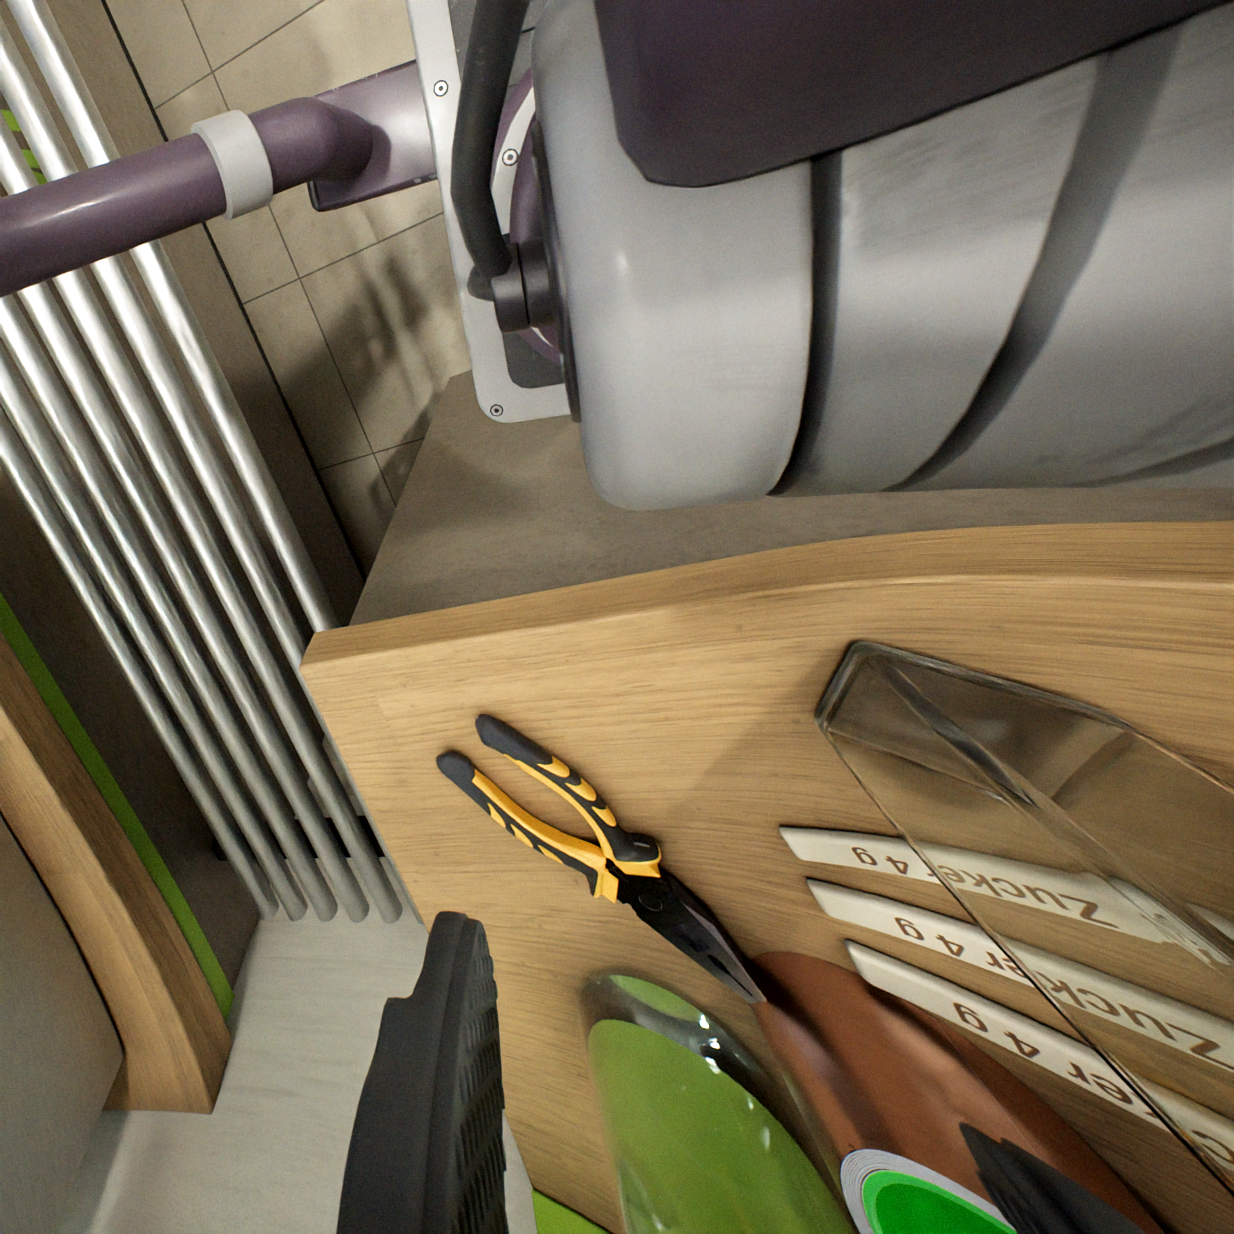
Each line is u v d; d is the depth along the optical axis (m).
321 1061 0.658
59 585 0.681
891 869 0.362
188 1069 0.664
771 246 0.068
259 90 1.180
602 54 0.075
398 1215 0.107
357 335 1.291
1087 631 0.306
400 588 0.528
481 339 0.257
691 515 0.457
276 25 1.133
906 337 0.069
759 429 0.078
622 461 0.087
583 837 0.425
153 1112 0.701
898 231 0.065
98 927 0.642
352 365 1.317
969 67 0.051
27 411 0.583
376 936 0.726
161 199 0.198
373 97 0.257
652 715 0.377
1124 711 0.314
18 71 0.469
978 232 0.064
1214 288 0.065
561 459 0.634
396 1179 0.109
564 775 0.396
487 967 0.156
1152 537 0.313
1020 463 0.079
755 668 0.349
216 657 0.616
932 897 0.368
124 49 1.213
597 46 0.076
